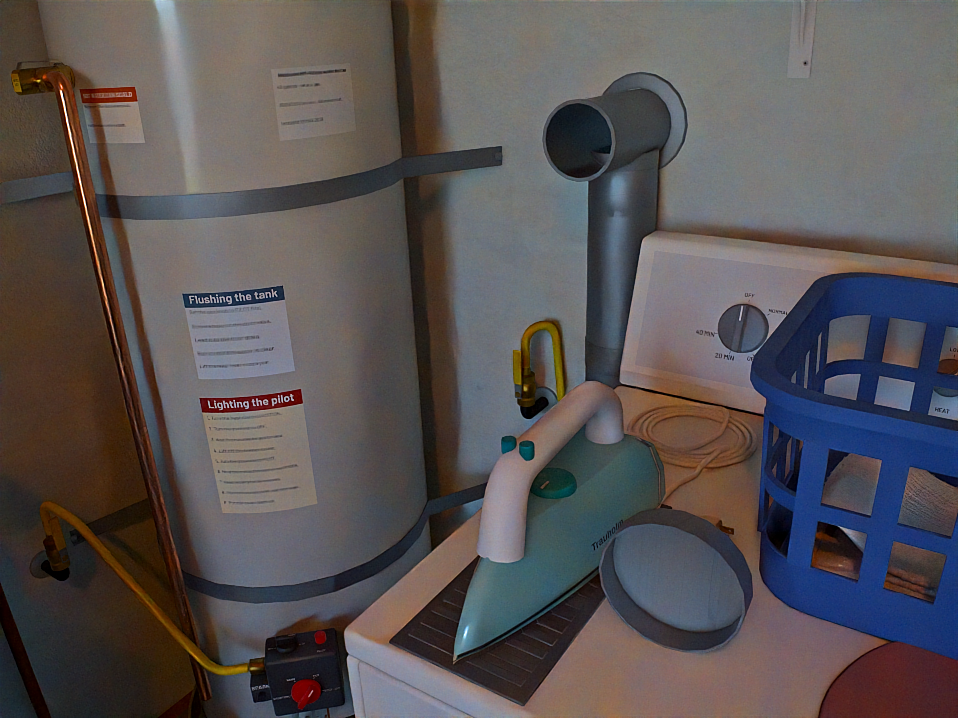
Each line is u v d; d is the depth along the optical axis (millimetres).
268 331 1101
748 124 1077
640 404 982
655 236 1017
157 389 1154
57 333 1339
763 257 935
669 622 616
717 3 1042
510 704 553
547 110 1239
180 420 1160
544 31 1194
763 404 940
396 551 1365
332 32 1018
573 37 1172
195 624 1364
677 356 991
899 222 1013
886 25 941
